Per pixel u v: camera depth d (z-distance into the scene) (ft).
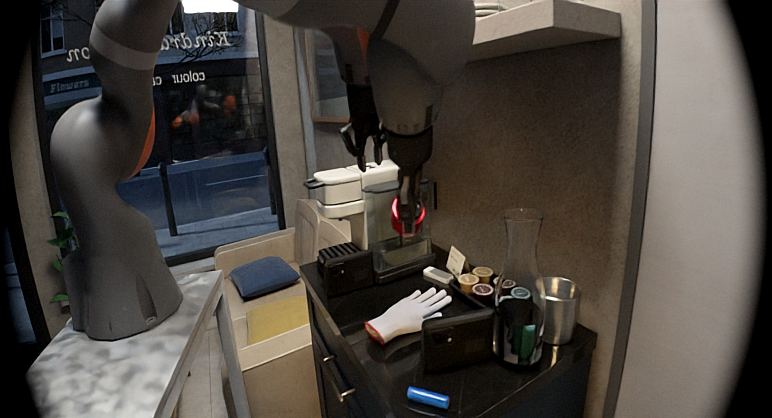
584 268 2.244
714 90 1.410
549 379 1.946
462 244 3.425
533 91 2.416
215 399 6.127
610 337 2.119
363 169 2.585
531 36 1.772
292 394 4.109
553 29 1.582
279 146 8.443
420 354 2.154
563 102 2.213
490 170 2.928
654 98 1.693
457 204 3.404
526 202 2.627
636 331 1.951
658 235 1.775
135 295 2.355
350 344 2.299
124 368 1.983
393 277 3.051
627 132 1.860
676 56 1.551
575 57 2.080
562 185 2.317
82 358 2.058
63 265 2.299
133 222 2.387
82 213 2.121
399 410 1.761
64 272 2.308
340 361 2.807
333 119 6.092
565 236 2.351
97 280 2.252
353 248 3.413
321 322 3.239
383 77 1.429
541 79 2.339
